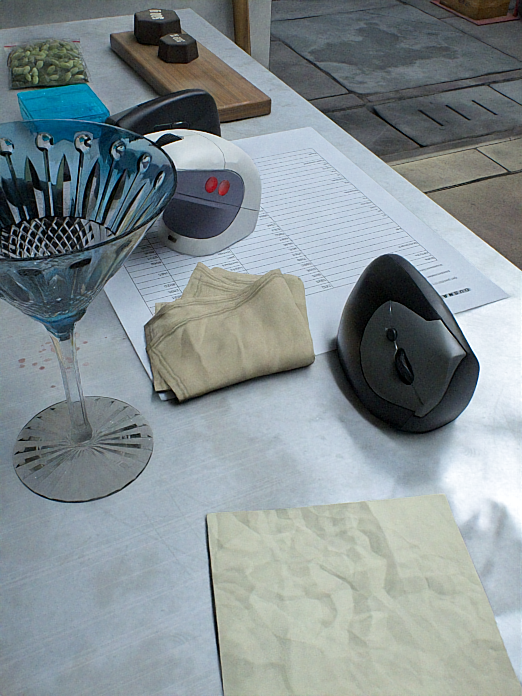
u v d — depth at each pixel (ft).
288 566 1.190
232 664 1.070
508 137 8.910
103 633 1.110
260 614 1.118
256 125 2.461
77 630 1.112
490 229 7.302
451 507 1.307
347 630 1.115
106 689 1.047
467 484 1.347
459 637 1.114
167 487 1.319
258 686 1.051
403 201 2.113
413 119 9.202
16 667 1.067
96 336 1.624
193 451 1.385
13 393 1.483
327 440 1.416
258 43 5.938
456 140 8.849
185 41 2.678
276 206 2.061
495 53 11.085
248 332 1.539
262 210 2.042
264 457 1.379
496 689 1.055
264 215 2.023
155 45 2.829
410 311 1.396
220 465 1.361
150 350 1.561
